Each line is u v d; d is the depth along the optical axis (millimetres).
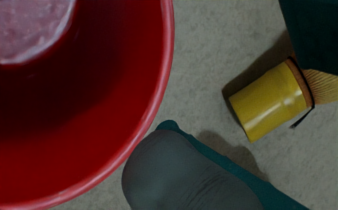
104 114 181
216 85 283
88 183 165
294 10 82
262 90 267
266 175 321
